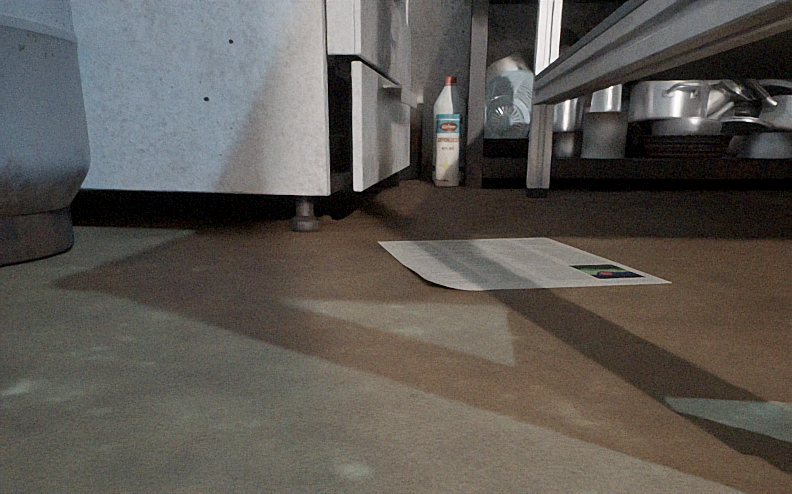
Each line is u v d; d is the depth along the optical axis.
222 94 0.840
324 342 0.433
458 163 1.732
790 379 0.378
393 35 1.153
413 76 2.081
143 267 0.662
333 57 0.880
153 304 0.523
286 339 0.439
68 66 0.685
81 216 1.031
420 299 0.549
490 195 1.484
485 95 1.617
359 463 0.275
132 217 1.031
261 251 0.760
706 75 1.237
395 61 1.196
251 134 0.850
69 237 0.745
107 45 0.836
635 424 0.316
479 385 0.362
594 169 1.641
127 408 0.328
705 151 1.629
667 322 0.489
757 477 0.270
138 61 0.838
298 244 0.811
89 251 0.743
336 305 0.527
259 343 0.430
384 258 0.727
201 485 0.258
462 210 1.190
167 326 0.465
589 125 1.664
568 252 0.771
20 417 0.318
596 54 0.745
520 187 1.711
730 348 0.431
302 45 0.818
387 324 0.476
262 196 1.399
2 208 0.637
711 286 0.606
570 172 1.646
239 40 0.822
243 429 0.306
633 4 0.578
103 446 0.289
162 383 0.361
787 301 0.554
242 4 0.812
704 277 0.644
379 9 0.969
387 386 0.359
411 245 0.810
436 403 0.337
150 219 1.013
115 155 0.870
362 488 0.256
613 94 1.639
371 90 0.913
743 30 0.417
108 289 0.570
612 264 0.702
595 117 1.647
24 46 0.620
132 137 0.862
